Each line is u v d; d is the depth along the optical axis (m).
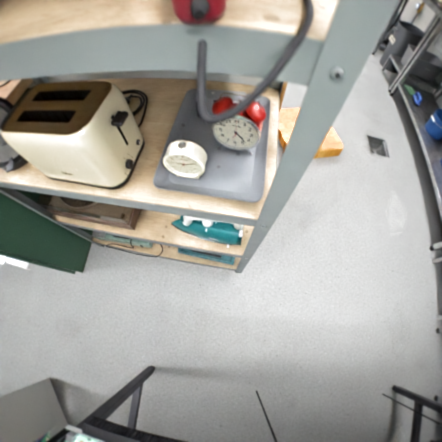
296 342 1.103
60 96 0.373
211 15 0.116
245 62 0.152
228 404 0.981
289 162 0.261
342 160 1.539
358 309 1.161
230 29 0.128
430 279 1.214
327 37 0.118
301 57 0.138
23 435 0.622
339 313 1.156
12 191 0.630
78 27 0.133
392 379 0.999
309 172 1.490
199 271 1.244
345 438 0.890
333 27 0.111
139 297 1.182
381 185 1.471
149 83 0.620
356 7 0.096
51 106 0.340
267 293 1.203
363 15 0.098
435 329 1.092
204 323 1.141
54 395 0.908
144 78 0.631
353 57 0.126
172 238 0.825
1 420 0.582
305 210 1.386
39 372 0.986
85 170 0.401
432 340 1.067
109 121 0.356
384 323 1.124
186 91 0.602
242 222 0.485
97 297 1.171
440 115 1.415
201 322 1.143
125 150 0.434
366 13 0.097
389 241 1.314
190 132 0.536
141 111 0.572
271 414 0.959
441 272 1.230
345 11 0.100
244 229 0.841
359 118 1.722
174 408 0.967
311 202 1.407
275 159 0.514
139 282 1.213
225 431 0.925
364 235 1.329
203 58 0.121
